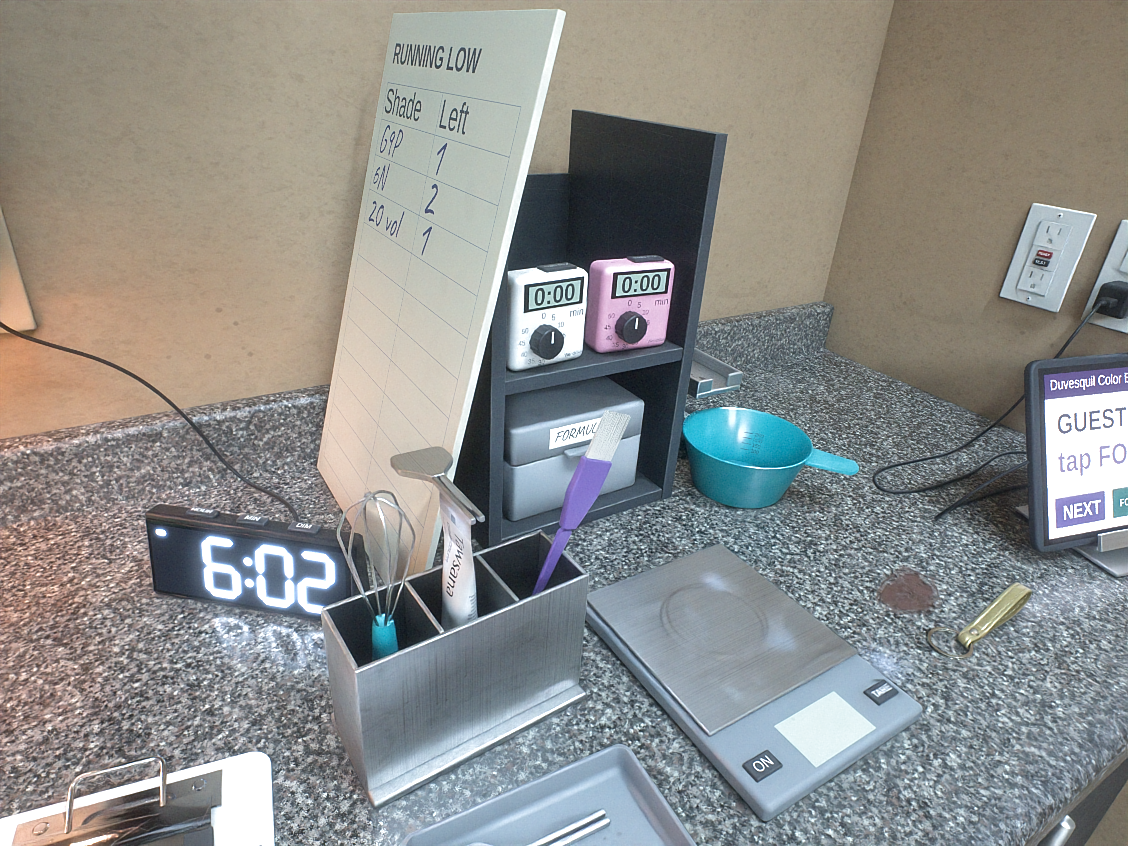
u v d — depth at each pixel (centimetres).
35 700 45.1
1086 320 73.4
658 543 63.9
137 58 53.6
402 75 55.8
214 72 56.5
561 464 63.4
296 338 69.1
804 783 41.5
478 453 58.1
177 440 64.8
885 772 44.2
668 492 70.3
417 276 52.7
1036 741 47.0
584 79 73.7
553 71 71.5
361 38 61.1
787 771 42.0
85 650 48.9
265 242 63.9
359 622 41.6
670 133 58.9
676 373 64.4
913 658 53.1
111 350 61.0
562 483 64.5
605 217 68.8
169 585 53.4
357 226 63.4
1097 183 77.3
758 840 39.8
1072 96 77.7
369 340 60.4
